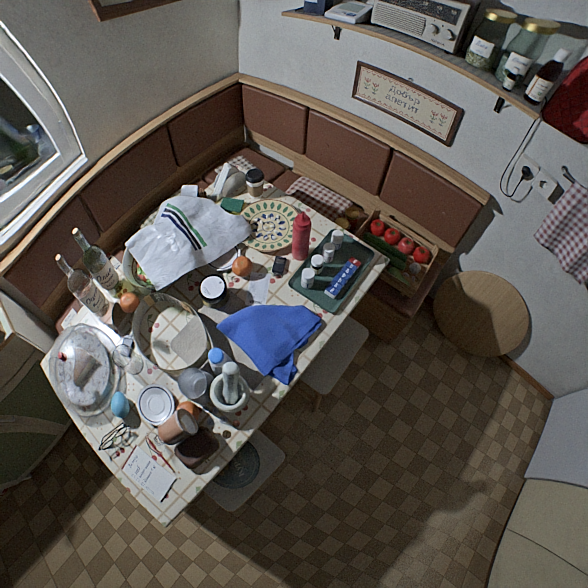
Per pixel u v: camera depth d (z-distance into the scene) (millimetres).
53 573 1059
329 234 1112
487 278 1392
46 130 814
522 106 615
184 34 991
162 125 1248
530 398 1598
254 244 1067
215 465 770
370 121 1253
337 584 1114
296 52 1166
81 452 1321
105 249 1414
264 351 896
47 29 659
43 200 918
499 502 1301
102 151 1097
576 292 1042
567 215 832
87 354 837
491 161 1007
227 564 1140
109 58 813
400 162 1227
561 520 963
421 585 1110
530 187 947
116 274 934
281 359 898
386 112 1151
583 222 804
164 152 1346
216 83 1360
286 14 824
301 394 1602
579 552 874
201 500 1311
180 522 1232
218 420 828
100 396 773
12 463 1043
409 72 953
